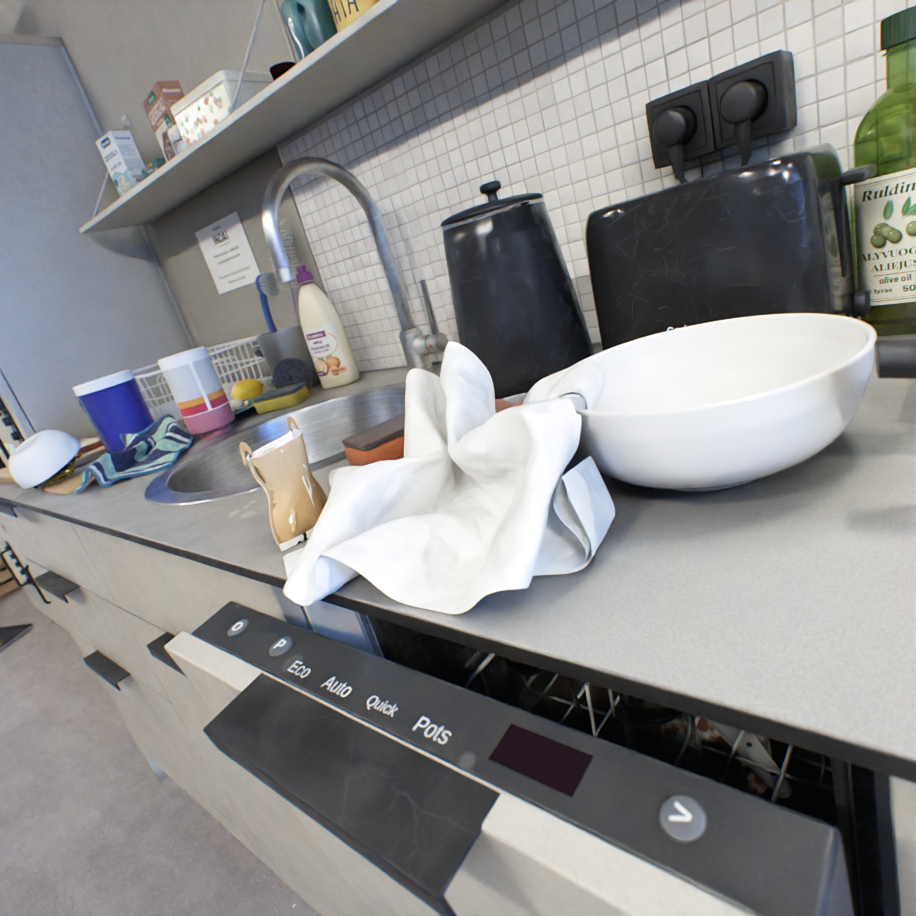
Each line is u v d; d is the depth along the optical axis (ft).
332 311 3.737
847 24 1.913
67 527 3.095
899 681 0.718
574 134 2.580
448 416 1.338
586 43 2.399
